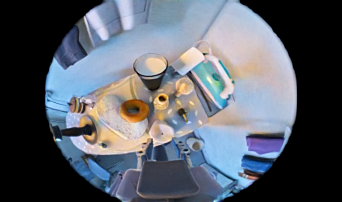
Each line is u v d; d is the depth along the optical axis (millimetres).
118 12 55
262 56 115
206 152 925
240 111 334
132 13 75
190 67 287
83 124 192
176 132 277
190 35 325
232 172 313
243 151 284
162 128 210
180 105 310
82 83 288
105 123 211
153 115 281
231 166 368
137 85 302
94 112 230
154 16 157
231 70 316
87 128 181
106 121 207
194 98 329
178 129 281
